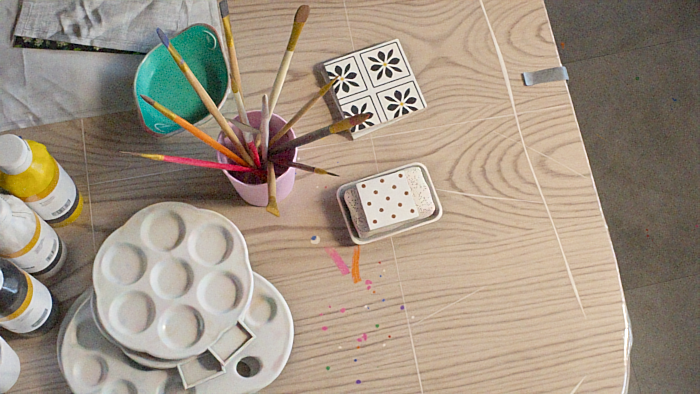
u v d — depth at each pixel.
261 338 0.953
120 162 1.027
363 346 0.971
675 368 1.721
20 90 1.049
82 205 1.006
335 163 1.032
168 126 1.005
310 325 0.977
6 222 0.852
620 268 1.777
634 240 1.794
